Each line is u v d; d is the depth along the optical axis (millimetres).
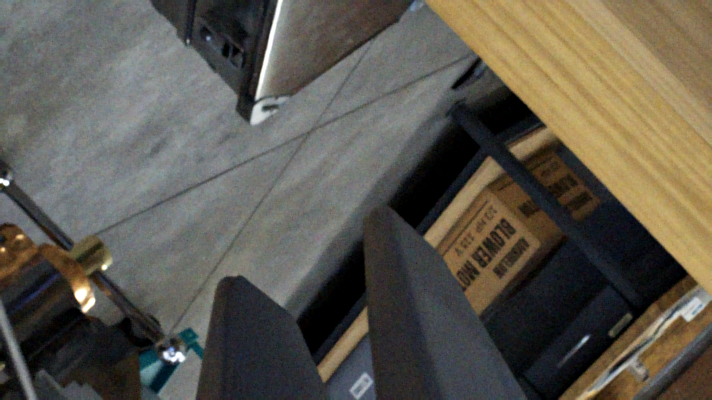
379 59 4149
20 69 2713
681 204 1182
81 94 2978
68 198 3340
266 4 2301
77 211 3437
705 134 1151
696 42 1197
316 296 5852
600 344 5077
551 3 1192
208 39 2482
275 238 4800
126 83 3091
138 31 2943
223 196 4106
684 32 1198
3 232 2776
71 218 3444
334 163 4620
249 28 2418
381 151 4897
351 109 4320
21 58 2683
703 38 1206
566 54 1199
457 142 5546
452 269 5560
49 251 2811
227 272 4709
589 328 5083
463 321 183
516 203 5365
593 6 1171
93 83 2979
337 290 6037
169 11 2607
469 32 1244
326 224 5116
